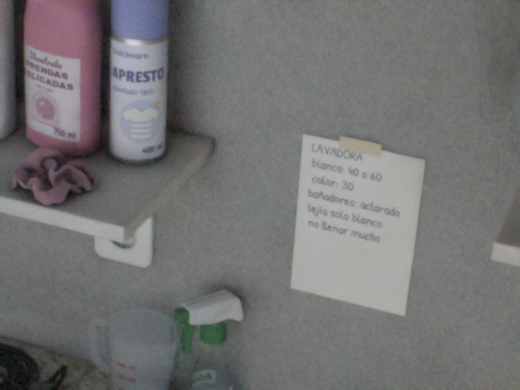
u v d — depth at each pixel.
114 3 1.367
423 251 1.484
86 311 1.712
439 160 1.428
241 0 1.433
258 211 1.544
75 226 1.336
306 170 1.493
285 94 1.464
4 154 1.448
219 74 1.484
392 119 1.428
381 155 1.449
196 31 1.471
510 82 1.358
